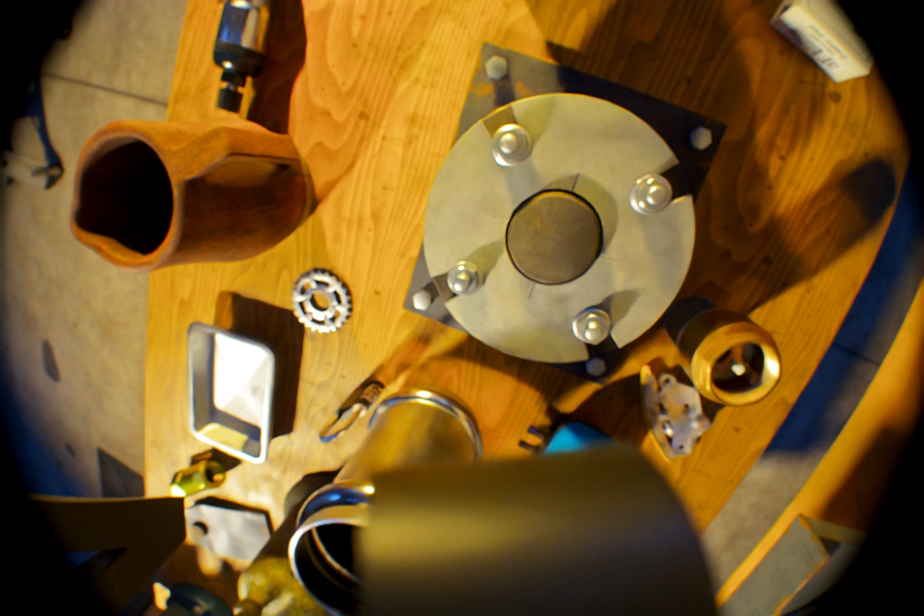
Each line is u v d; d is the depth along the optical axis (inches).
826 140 12.54
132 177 12.28
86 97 55.78
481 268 11.73
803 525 6.94
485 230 11.42
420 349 17.52
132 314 64.39
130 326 65.19
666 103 12.96
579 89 13.38
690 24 12.54
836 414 46.93
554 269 10.95
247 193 12.49
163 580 26.84
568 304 11.52
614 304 11.27
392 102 15.09
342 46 14.88
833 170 12.73
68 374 72.50
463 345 17.09
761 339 10.51
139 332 65.07
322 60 15.15
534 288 11.58
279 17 14.99
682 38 12.71
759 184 13.40
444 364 17.49
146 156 12.36
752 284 14.29
